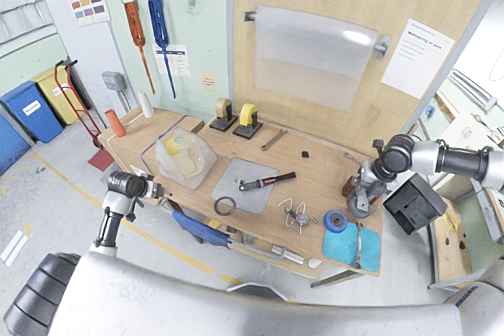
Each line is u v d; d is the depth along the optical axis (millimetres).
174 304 83
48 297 88
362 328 87
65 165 1585
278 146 952
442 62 522
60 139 1813
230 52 805
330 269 1426
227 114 943
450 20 401
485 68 1663
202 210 682
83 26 780
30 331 64
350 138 991
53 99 1582
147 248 1294
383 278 1417
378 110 806
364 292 1333
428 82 606
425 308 97
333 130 992
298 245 655
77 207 1341
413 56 559
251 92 967
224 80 951
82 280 76
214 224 1294
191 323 79
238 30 706
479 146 1412
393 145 328
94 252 90
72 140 1834
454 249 1477
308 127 1034
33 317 72
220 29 718
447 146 271
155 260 1254
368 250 672
